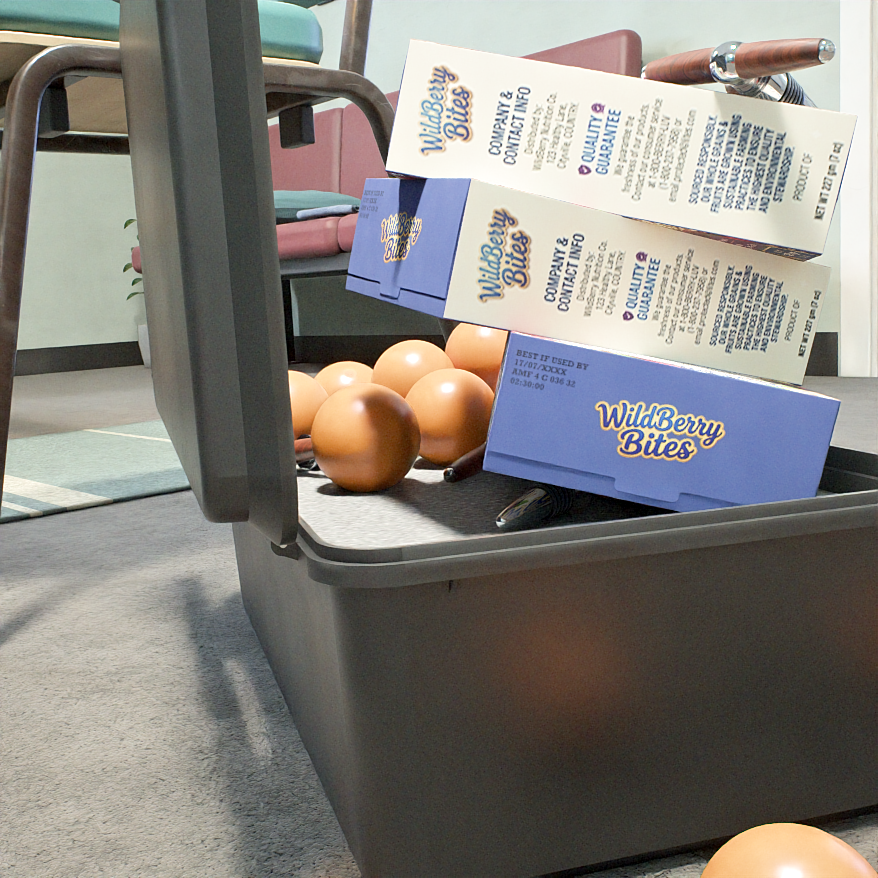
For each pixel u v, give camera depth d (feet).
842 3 7.755
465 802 1.369
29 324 13.940
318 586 1.436
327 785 1.647
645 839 1.456
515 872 1.407
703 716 1.448
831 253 8.114
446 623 1.319
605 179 1.598
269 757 1.906
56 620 2.820
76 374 13.588
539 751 1.387
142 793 1.791
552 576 1.349
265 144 1.166
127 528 3.947
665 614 1.404
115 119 3.735
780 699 1.479
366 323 12.480
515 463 1.532
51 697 2.259
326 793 1.673
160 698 2.220
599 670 1.391
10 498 4.608
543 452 1.526
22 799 1.793
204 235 1.193
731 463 1.511
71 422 7.791
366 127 11.303
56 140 3.925
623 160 1.590
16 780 1.867
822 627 1.478
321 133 11.909
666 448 1.514
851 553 1.471
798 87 1.621
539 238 1.558
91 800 1.776
